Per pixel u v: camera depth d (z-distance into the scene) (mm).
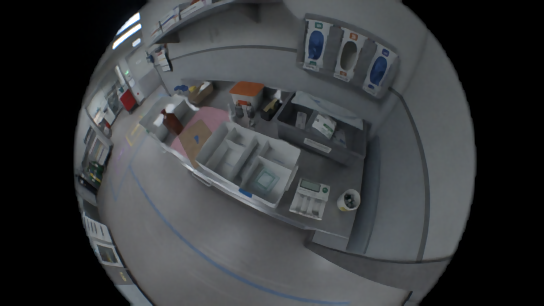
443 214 78
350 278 901
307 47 399
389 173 414
